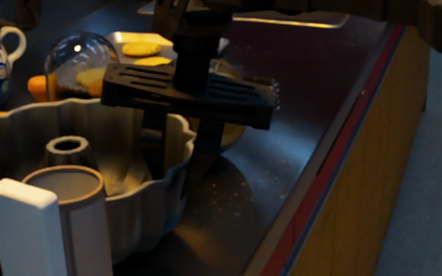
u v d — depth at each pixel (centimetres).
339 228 142.8
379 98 178.0
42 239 55.2
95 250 60.0
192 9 65.3
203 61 66.0
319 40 147.1
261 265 79.6
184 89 67.1
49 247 55.6
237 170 93.9
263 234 79.7
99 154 89.7
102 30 156.2
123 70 68.7
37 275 57.1
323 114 110.9
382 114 187.7
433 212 273.1
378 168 193.6
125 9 173.0
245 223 81.8
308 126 106.7
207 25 64.7
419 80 304.0
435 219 268.2
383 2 46.9
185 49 65.4
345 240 152.8
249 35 150.6
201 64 66.1
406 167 309.0
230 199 86.9
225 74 91.6
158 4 65.0
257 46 143.4
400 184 270.3
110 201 66.2
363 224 178.3
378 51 149.6
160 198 70.6
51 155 75.6
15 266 58.1
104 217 60.6
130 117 87.2
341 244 148.2
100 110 88.4
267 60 135.2
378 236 217.5
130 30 155.6
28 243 56.2
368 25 158.1
